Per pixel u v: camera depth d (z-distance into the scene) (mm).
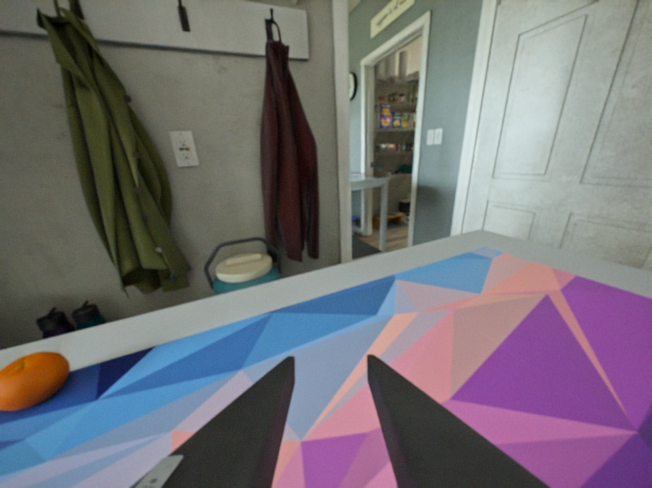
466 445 65
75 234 769
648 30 754
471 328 362
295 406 263
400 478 69
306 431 239
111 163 624
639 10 766
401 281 504
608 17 823
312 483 200
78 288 816
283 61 761
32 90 641
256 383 101
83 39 583
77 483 210
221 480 57
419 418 77
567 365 292
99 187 629
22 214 707
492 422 237
